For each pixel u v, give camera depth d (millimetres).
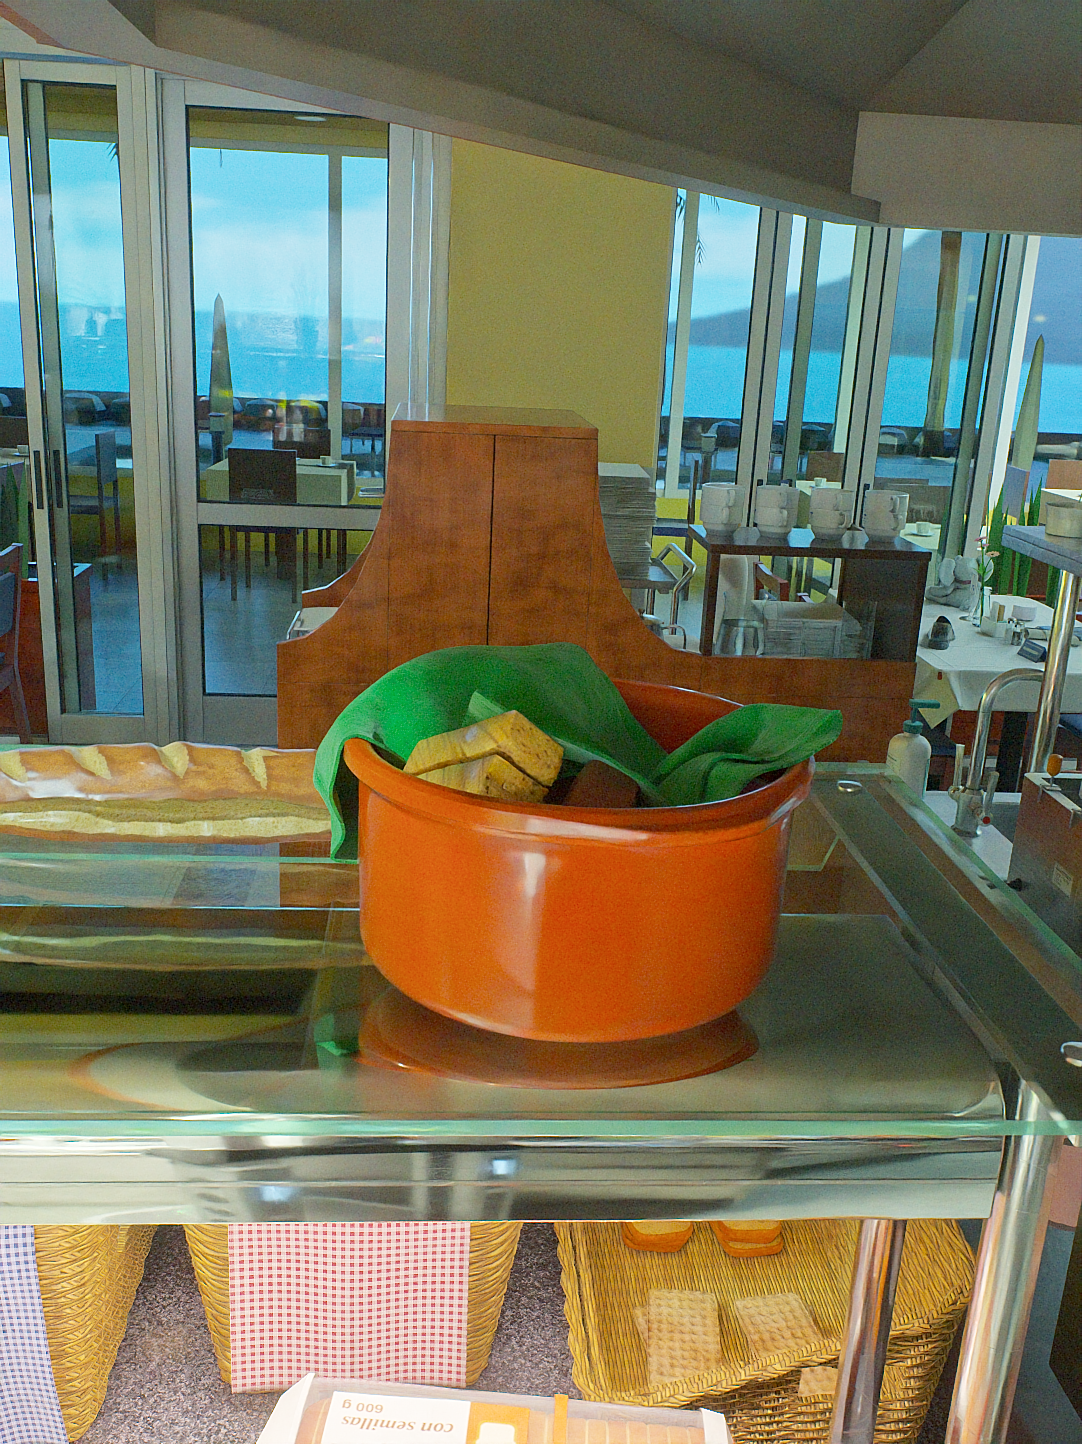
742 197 1789
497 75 1347
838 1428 895
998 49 1980
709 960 587
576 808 545
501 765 568
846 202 1972
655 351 4459
